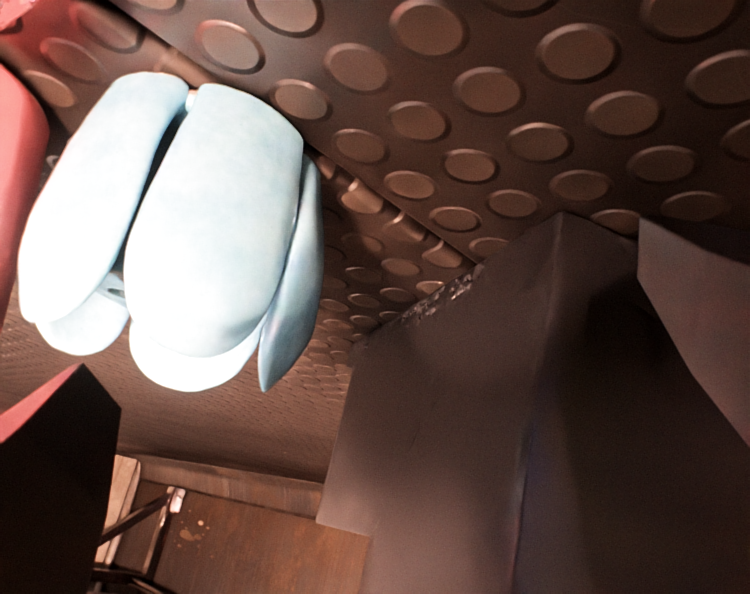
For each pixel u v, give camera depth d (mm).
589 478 180
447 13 139
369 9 143
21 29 176
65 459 72
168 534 3004
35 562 65
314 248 192
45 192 166
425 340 282
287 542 2382
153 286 153
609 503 180
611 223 207
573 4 130
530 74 152
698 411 202
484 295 239
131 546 3209
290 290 180
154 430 1505
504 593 164
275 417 831
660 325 206
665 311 75
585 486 179
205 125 169
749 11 124
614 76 147
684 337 71
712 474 196
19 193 194
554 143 174
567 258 199
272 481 2476
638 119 158
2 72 188
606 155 174
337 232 257
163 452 2544
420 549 218
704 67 139
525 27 139
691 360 71
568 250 201
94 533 74
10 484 63
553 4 131
